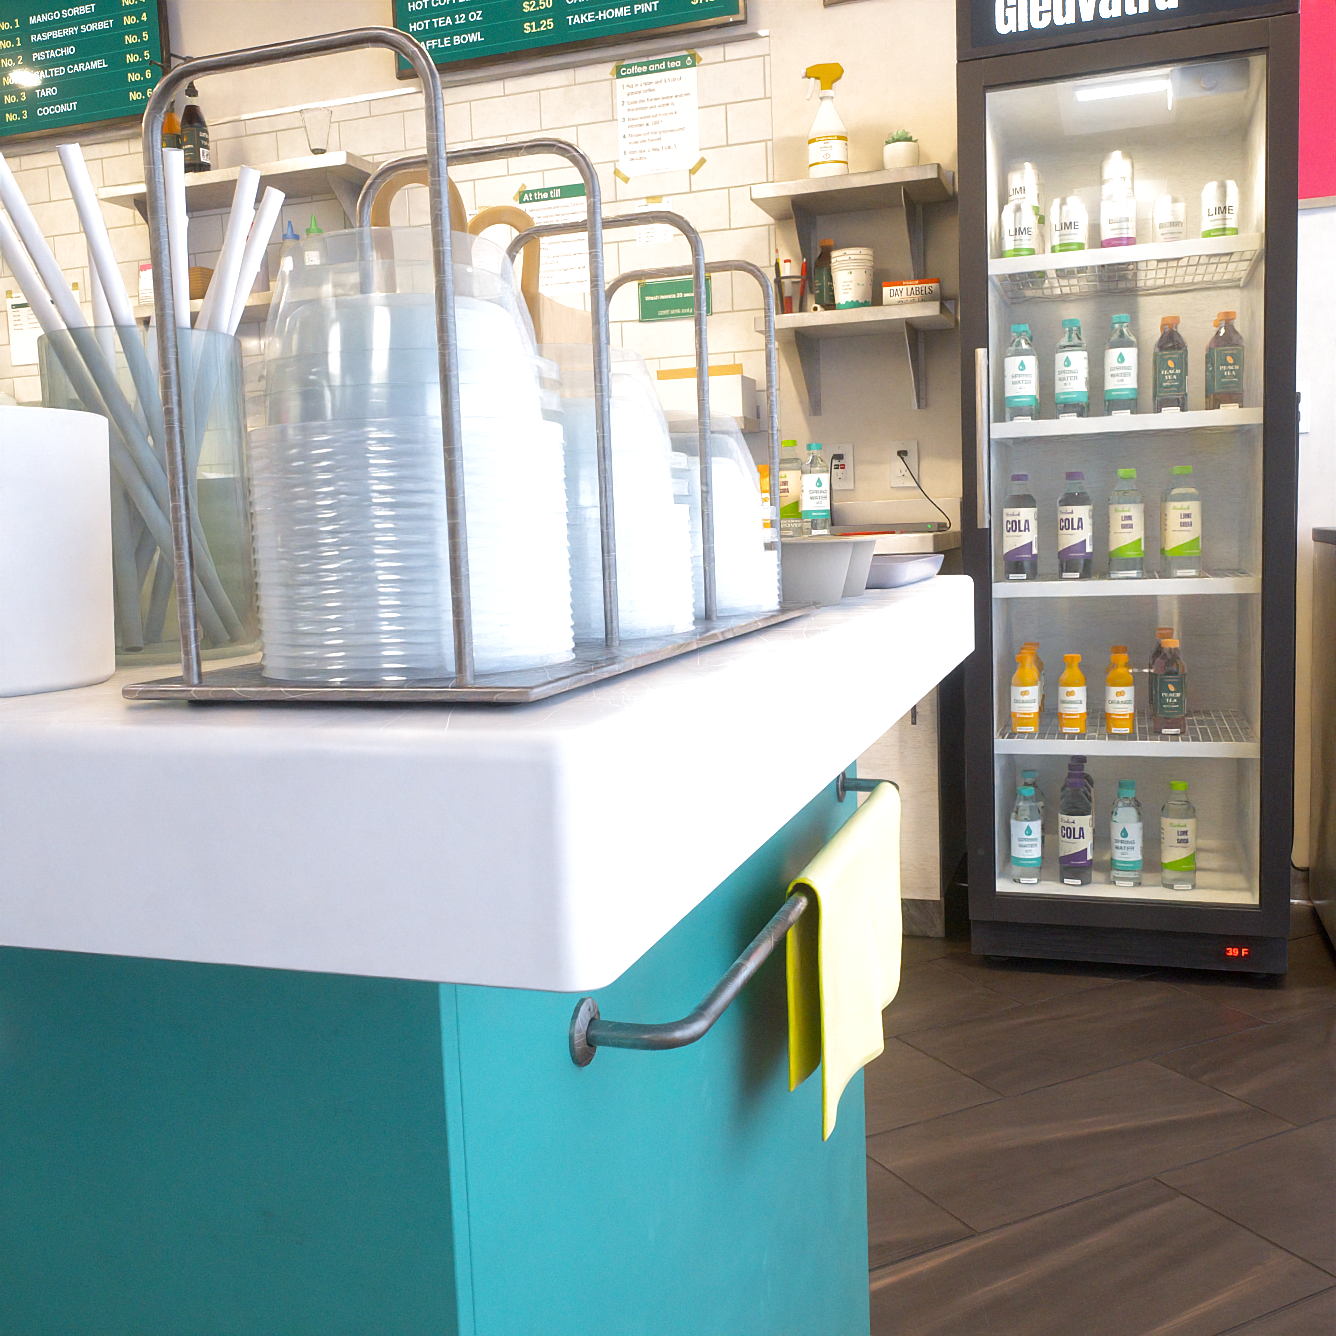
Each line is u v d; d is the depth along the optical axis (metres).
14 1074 0.569
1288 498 2.453
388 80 3.643
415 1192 0.510
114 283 0.583
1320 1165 1.892
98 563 0.524
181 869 0.392
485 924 0.362
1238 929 2.565
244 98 3.792
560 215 3.524
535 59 3.503
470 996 0.519
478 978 0.364
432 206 0.390
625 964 0.370
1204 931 2.585
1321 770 2.848
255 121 3.786
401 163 0.526
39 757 0.405
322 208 3.748
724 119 3.358
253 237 0.642
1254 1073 2.207
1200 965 2.627
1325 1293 1.588
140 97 3.828
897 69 3.214
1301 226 2.975
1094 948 2.688
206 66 0.409
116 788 0.397
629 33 3.350
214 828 0.387
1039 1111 2.097
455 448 0.397
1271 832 2.526
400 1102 0.508
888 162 3.060
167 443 0.429
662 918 0.400
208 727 0.392
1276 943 2.577
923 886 2.925
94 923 0.405
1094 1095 2.147
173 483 0.430
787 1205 1.003
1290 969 2.695
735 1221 0.870
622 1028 0.615
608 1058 0.657
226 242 0.611
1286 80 2.379
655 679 0.471
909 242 3.143
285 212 3.787
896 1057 2.329
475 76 3.561
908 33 3.197
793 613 0.703
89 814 0.401
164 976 0.537
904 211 3.080
